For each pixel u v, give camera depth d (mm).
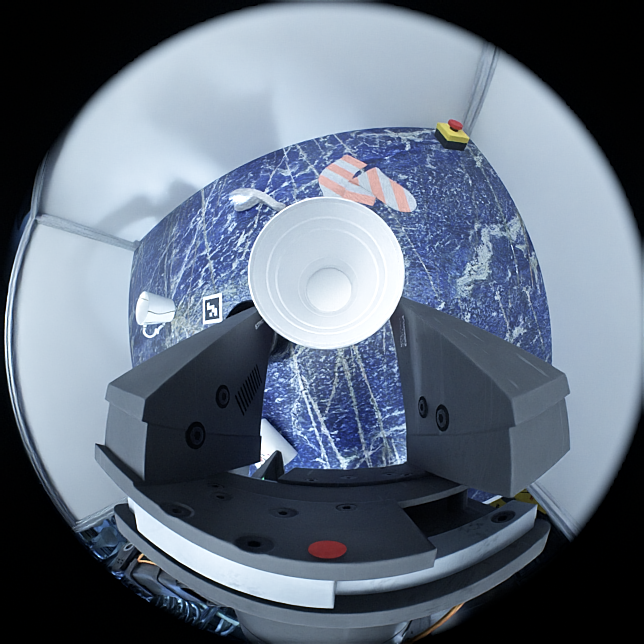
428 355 56
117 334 443
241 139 300
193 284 406
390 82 156
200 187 419
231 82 119
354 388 321
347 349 325
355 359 322
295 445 341
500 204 254
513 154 154
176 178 335
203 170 357
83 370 260
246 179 386
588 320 105
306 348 340
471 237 278
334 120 292
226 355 61
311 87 182
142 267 486
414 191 302
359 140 326
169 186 349
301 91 191
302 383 340
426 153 292
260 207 371
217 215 399
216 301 385
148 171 249
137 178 244
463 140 229
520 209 231
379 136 315
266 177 373
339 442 323
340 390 326
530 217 210
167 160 255
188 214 431
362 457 313
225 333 61
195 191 426
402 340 84
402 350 85
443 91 138
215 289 388
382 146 314
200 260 404
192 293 405
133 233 447
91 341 315
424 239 299
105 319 388
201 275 400
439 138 270
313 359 337
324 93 202
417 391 65
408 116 258
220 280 385
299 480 52
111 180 177
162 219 472
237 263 376
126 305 497
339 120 292
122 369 442
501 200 253
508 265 258
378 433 309
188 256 416
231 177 400
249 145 329
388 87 172
